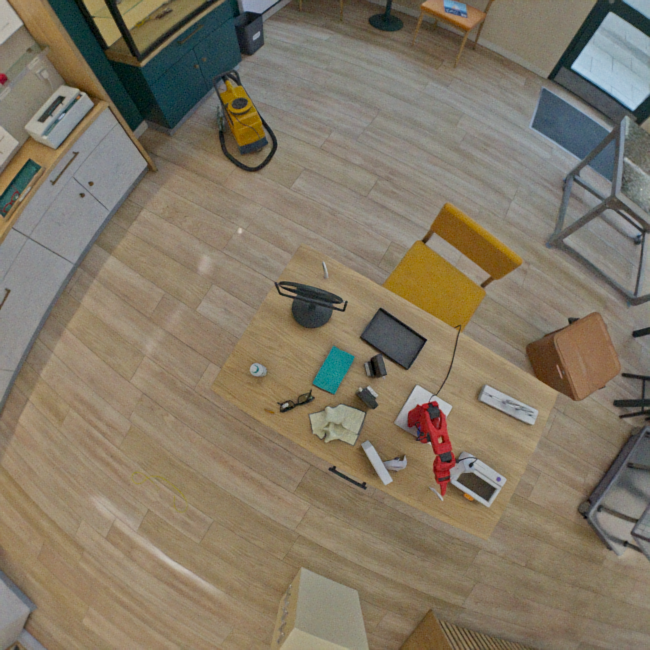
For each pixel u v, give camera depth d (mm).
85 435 1838
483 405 1167
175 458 1822
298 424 1157
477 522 1070
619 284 1943
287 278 1271
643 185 1362
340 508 1767
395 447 1138
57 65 1324
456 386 1183
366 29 2618
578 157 2308
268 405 1171
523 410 1136
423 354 1209
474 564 1670
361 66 2482
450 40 2608
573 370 1478
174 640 1540
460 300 1542
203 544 1708
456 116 2363
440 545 1707
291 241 2112
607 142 1703
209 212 2161
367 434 1149
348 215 2151
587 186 2119
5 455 1781
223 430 1863
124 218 2162
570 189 2105
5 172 1427
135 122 2210
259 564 1687
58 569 1616
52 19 945
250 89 2418
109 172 1867
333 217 2148
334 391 1164
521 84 2492
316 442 1143
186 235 2126
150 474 1797
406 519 1748
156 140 2313
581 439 1826
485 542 1701
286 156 2257
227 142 2291
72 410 1871
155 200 2189
